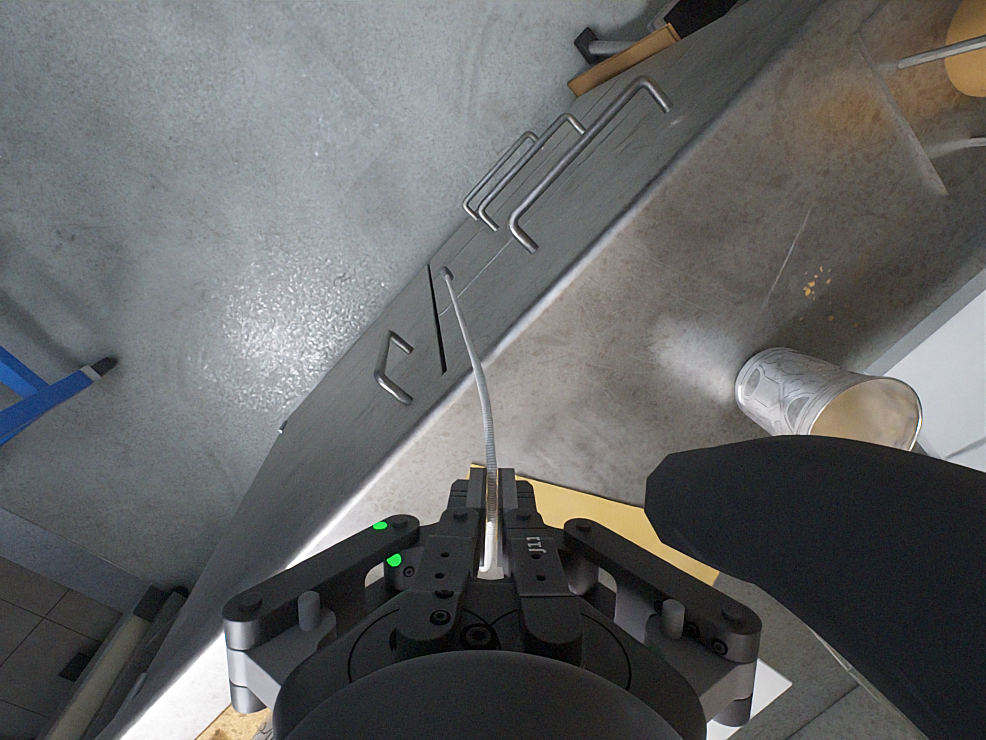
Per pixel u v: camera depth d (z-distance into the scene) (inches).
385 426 17.09
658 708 3.66
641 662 4.07
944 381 12.24
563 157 16.51
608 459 12.29
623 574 5.29
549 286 10.81
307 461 23.30
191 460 48.25
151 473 48.15
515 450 11.86
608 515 12.78
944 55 9.10
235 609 4.57
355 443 18.68
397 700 2.56
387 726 2.43
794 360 10.76
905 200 11.04
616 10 40.23
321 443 23.59
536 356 11.13
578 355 11.25
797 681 16.05
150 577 51.94
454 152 42.17
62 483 47.32
